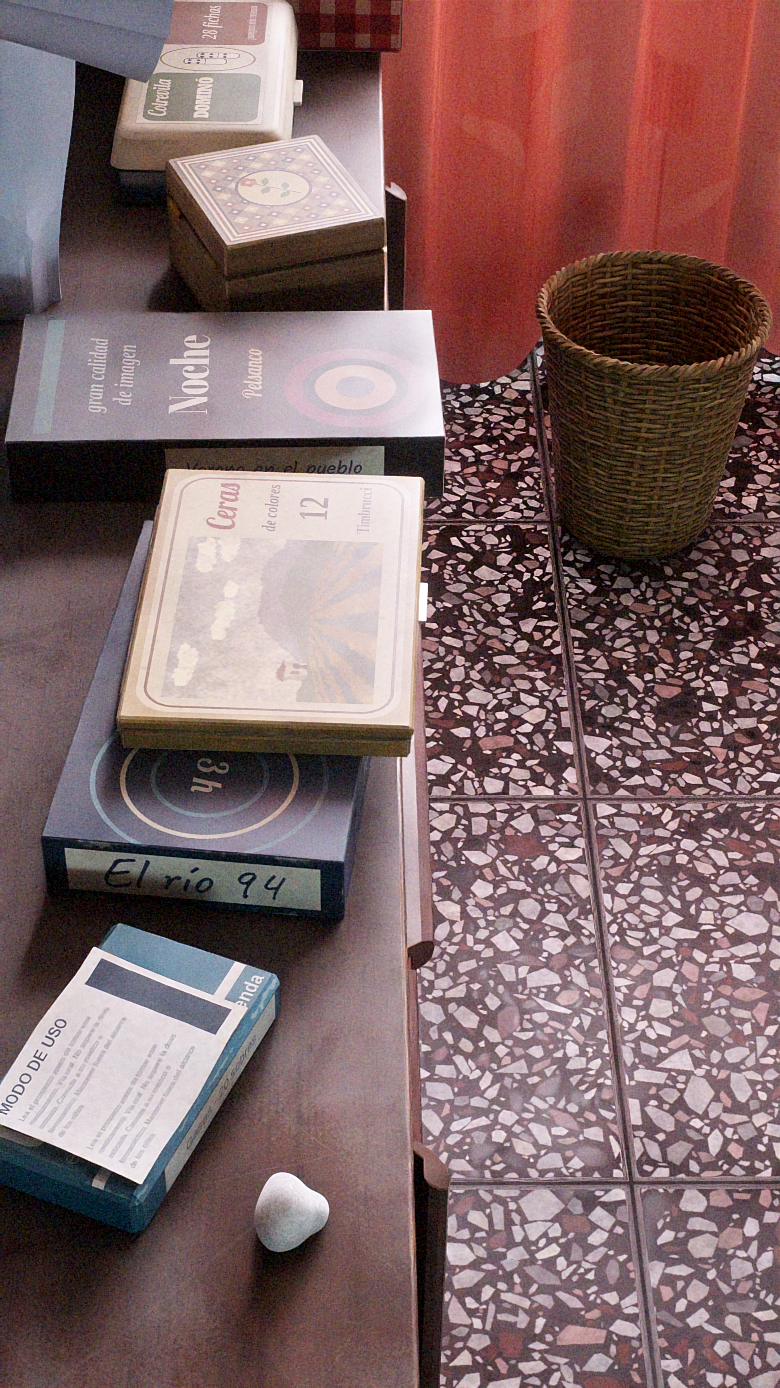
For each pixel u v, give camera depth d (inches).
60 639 35.89
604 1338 58.77
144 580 34.26
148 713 31.80
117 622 34.42
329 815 31.18
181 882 31.06
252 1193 27.64
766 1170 63.02
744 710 78.26
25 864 31.98
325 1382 25.63
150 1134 27.27
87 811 31.18
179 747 32.07
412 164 91.44
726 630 81.68
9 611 36.43
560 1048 66.35
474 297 89.59
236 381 39.46
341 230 41.84
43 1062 28.16
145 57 34.68
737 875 72.00
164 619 33.44
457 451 90.32
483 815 73.99
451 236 88.24
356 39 52.64
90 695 33.09
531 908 70.75
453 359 91.81
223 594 33.93
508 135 84.99
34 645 35.77
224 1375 25.68
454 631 81.42
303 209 42.25
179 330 40.75
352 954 30.73
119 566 37.40
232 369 39.76
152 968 29.47
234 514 35.52
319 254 41.98
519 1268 60.40
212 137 46.04
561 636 81.28
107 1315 26.27
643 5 85.13
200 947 30.79
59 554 37.63
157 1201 27.23
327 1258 26.92
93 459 38.21
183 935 30.96
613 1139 63.79
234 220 41.89
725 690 79.07
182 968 29.48
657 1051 66.31
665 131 85.94
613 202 91.21
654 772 75.72
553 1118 64.34
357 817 32.07
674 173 86.74
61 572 37.25
